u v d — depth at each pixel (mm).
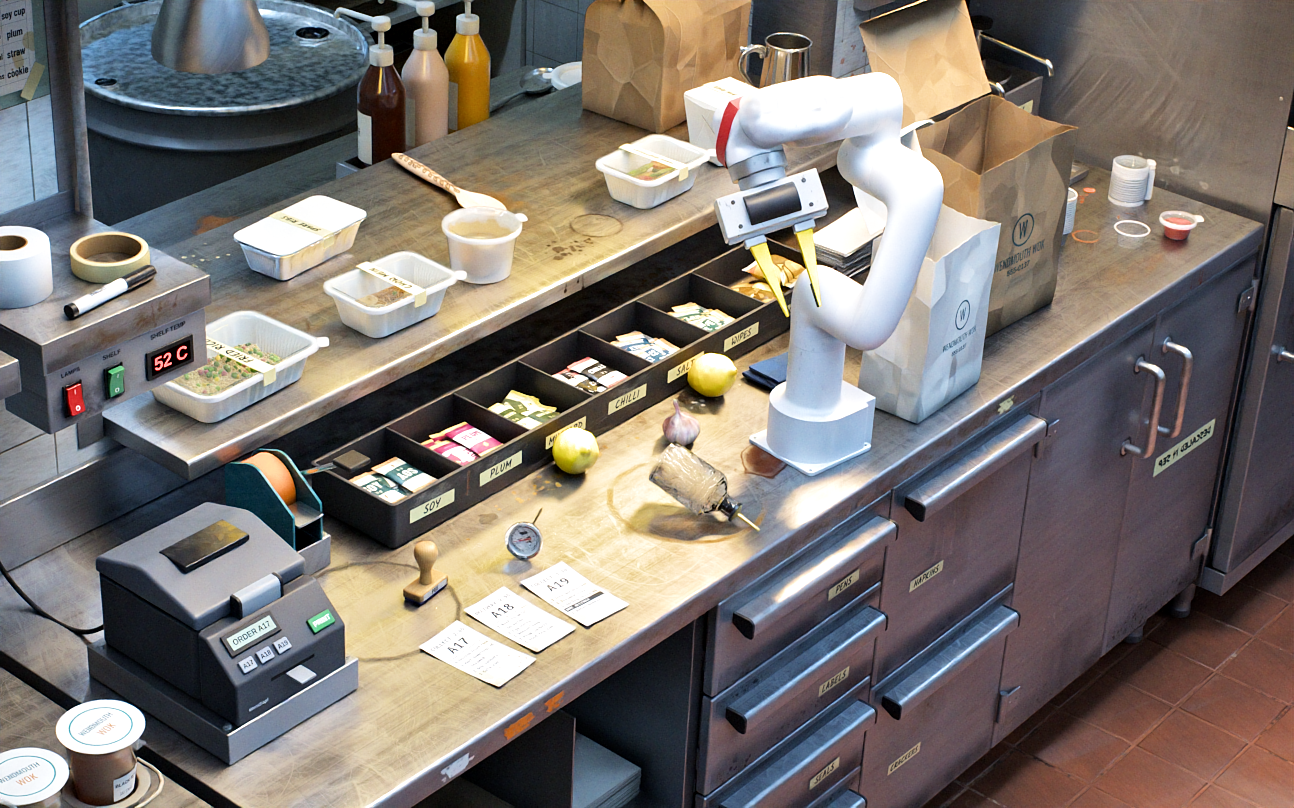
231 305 3502
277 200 4172
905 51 3788
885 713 3763
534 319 3835
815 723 3581
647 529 3316
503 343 3761
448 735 2900
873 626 3549
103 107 4661
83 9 5210
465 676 3004
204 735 2841
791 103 3126
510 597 3154
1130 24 4339
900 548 3603
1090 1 4376
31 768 2610
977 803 4266
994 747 4409
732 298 3810
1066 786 4322
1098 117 4452
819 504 3394
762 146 3142
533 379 3562
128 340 2845
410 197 3848
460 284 3593
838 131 3192
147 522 3273
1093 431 4008
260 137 4645
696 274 3846
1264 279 4357
